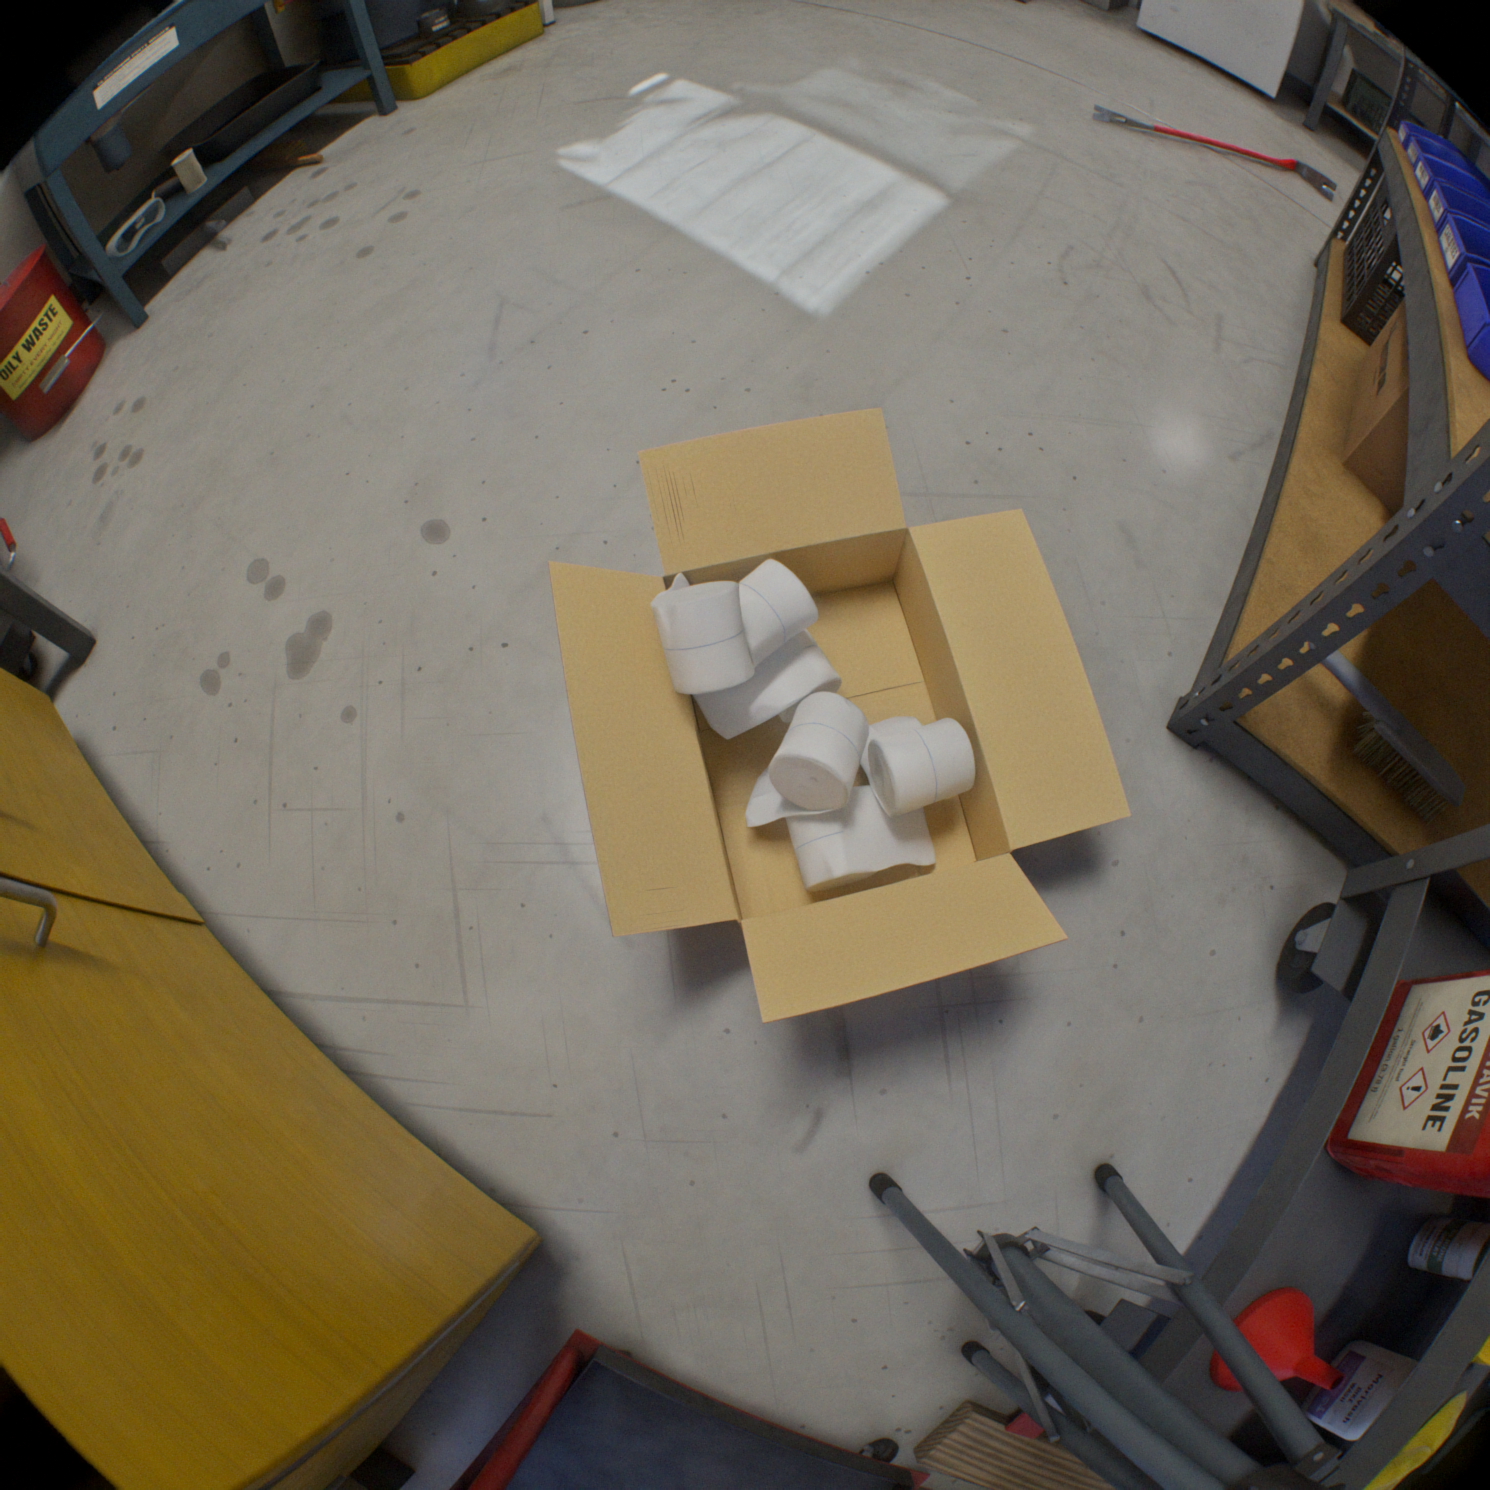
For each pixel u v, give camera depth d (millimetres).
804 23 1257
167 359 1003
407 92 1183
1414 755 631
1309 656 558
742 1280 674
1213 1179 683
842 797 678
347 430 921
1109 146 1109
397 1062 728
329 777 802
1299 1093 701
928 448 892
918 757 683
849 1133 712
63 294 811
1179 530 867
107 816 643
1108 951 750
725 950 757
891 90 1140
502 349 945
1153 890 764
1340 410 815
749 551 733
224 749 812
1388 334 724
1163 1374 409
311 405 938
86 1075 305
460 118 1155
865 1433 620
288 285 1024
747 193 1027
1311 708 706
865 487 727
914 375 921
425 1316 366
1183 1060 719
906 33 1247
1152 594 845
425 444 908
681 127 1094
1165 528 868
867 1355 649
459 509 880
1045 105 1149
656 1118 717
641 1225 690
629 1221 691
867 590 842
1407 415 635
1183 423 911
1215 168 1122
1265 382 940
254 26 802
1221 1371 424
